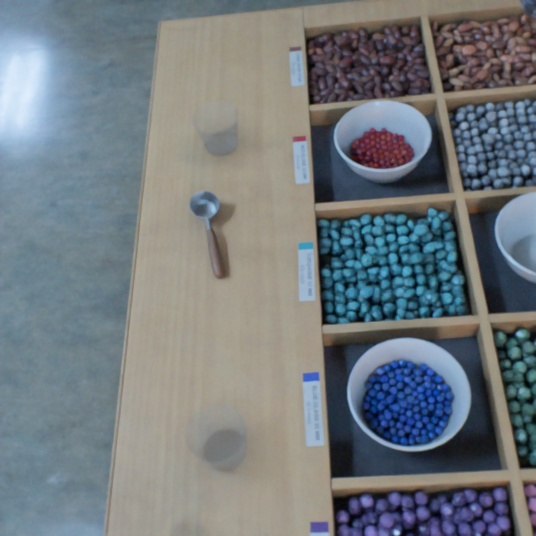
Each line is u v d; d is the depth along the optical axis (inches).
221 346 36.89
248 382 35.64
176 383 36.04
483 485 32.35
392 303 38.85
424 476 32.29
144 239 41.13
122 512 32.85
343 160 44.63
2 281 84.70
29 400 75.95
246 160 43.51
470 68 46.83
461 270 39.49
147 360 36.92
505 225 38.83
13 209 90.56
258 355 36.38
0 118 99.81
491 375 34.50
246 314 37.74
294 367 35.81
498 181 41.18
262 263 39.36
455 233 39.87
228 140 44.55
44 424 74.28
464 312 37.15
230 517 32.21
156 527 32.32
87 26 108.63
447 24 48.87
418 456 34.26
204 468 33.54
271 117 45.21
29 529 68.60
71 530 68.11
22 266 85.57
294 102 45.70
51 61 105.17
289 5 106.12
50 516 69.05
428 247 39.43
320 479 32.68
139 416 35.30
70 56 105.31
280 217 40.92
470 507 31.89
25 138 97.15
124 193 89.98
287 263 39.18
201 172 43.39
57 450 72.59
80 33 107.92
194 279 39.28
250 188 42.30
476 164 42.84
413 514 31.97
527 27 47.94
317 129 46.27
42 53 106.37
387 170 40.66
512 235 39.45
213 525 32.10
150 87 99.88
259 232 40.51
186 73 48.26
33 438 73.57
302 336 36.69
